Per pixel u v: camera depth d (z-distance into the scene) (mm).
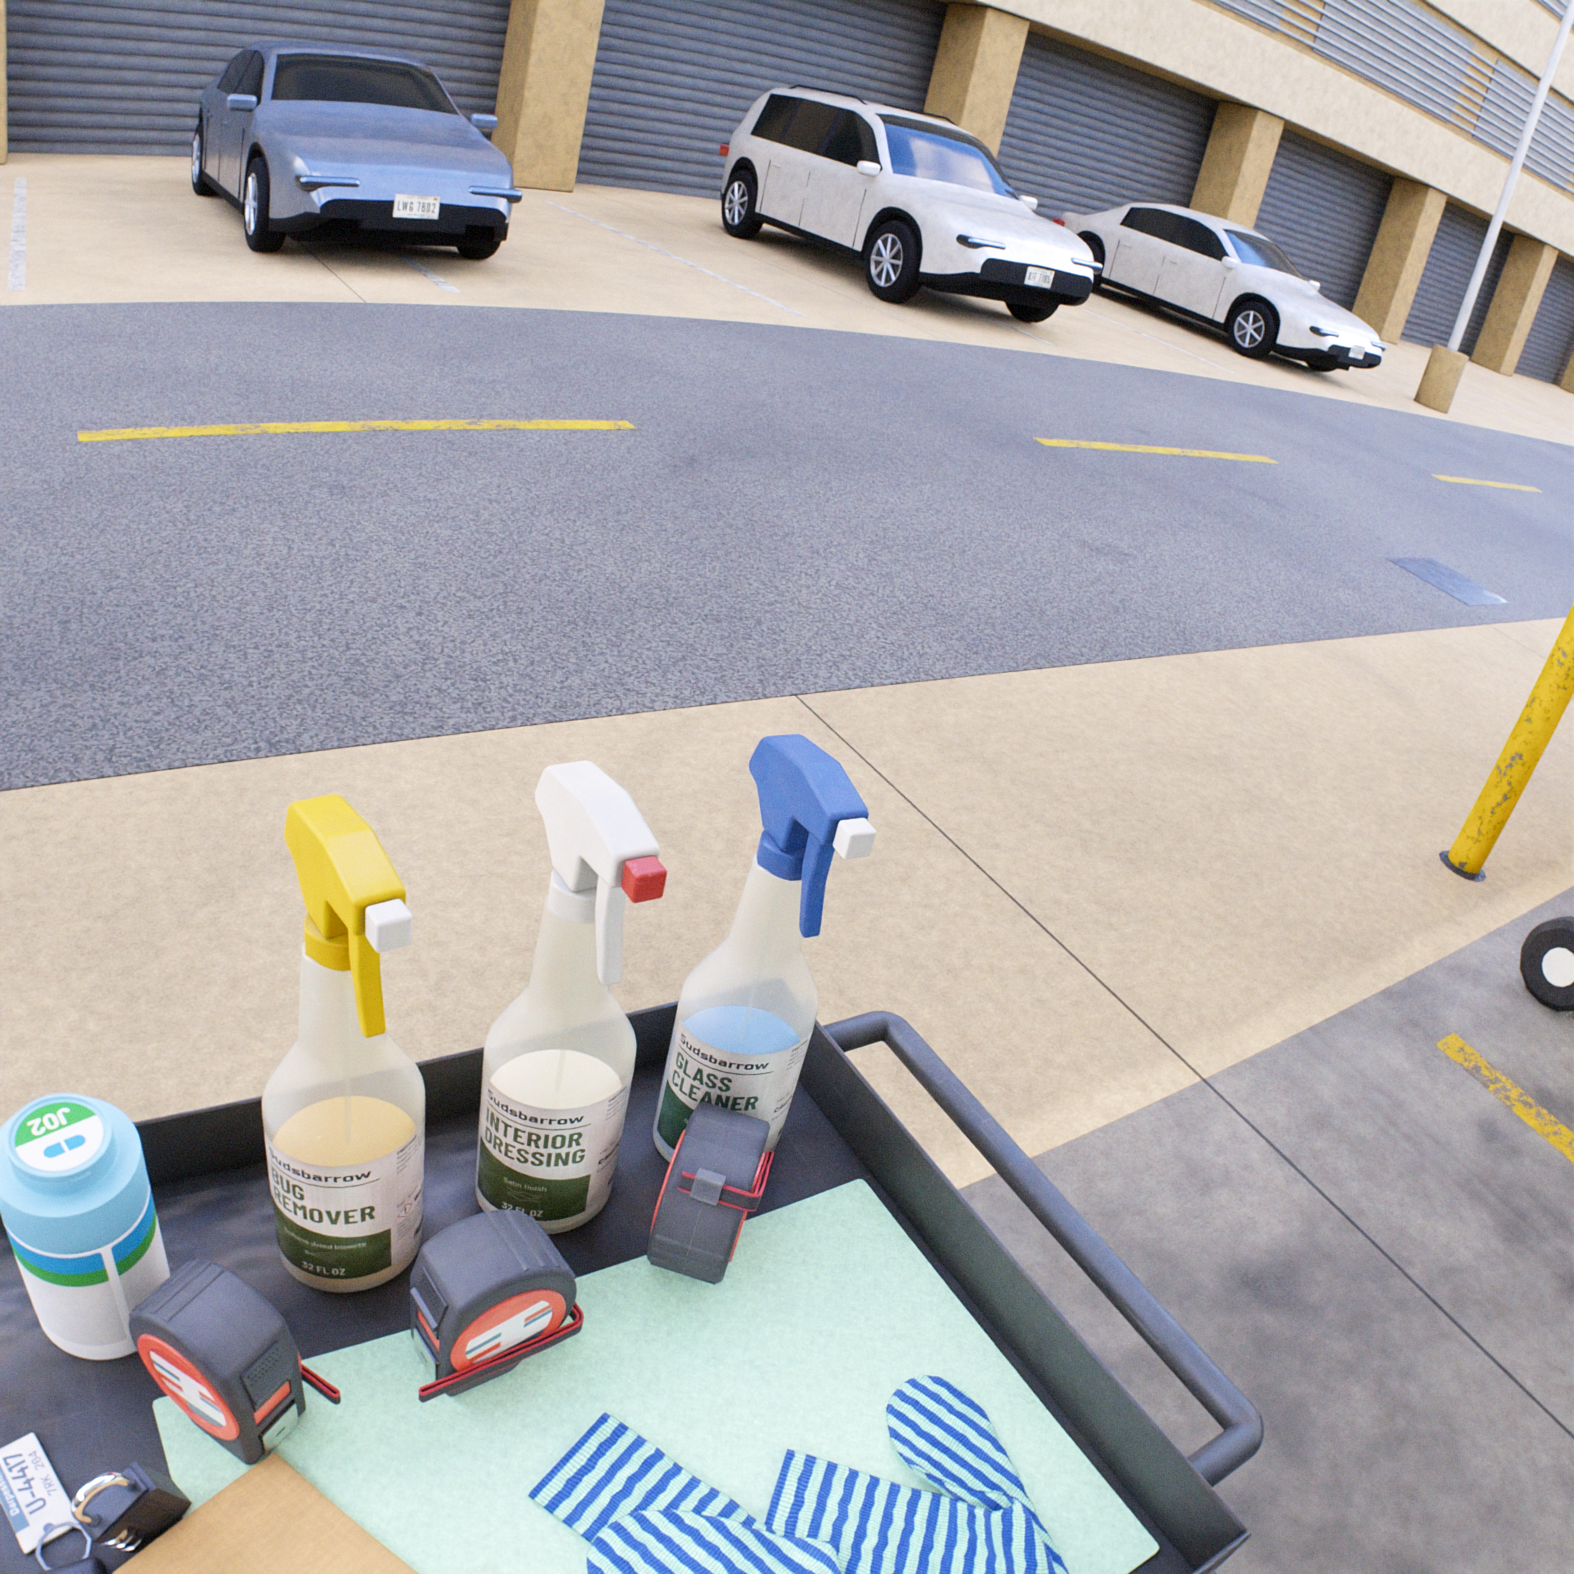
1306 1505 1561
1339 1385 1763
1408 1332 1875
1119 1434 641
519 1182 697
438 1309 583
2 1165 523
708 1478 605
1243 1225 2050
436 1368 610
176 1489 511
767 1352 684
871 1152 823
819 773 658
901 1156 794
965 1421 658
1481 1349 1857
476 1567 533
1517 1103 2482
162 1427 553
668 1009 850
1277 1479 1597
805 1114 865
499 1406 617
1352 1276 1975
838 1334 704
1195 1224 2036
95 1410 552
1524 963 2883
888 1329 714
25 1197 512
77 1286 538
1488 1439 1691
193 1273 543
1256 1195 2121
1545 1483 1626
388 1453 576
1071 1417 675
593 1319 678
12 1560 476
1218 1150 2211
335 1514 536
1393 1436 1683
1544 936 2829
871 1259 759
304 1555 513
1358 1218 2104
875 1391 673
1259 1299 1905
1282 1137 2270
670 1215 675
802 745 686
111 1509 472
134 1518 478
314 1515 532
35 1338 576
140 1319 522
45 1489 506
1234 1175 2158
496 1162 697
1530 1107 2477
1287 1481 1595
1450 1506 1577
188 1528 504
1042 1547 568
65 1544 489
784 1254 750
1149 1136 2214
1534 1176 2276
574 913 622
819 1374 677
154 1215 580
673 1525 567
